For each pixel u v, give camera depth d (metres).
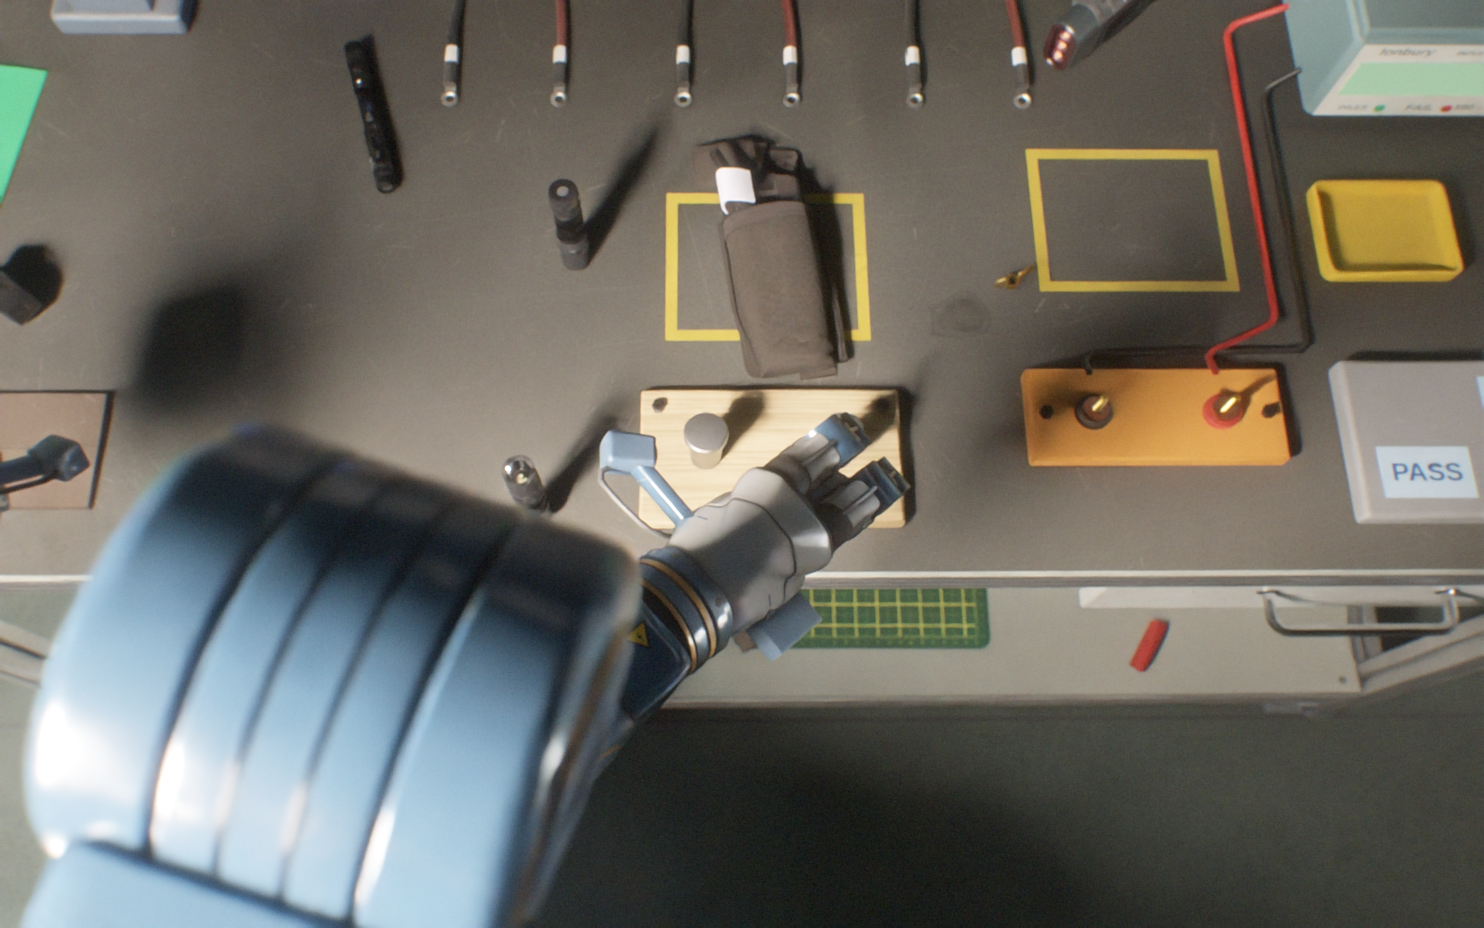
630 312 0.942
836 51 1.026
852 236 0.968
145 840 0.227
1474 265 0.969
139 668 0.219
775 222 0.926
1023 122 1.006
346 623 0.224
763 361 0.910
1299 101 1.018
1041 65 1.025
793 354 0.905
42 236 0.955
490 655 0.225
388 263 0.952
